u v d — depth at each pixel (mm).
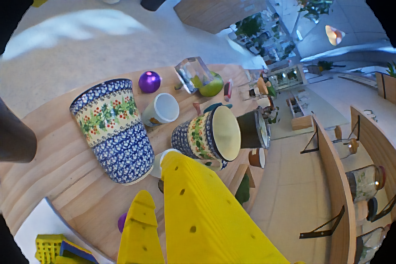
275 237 328
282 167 654
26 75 265
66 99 120
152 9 1386
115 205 153
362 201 117
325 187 363
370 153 233
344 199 164
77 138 131
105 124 107
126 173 124
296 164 606
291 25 8454
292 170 587
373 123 198
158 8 1459
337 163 261
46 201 66
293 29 8458
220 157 180
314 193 383
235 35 4086
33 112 73
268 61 14345
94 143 108
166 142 251
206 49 2451
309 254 183
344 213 142
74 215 99
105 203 142
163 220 206
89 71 799
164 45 1550
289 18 7601
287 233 313
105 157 114
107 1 775
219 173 362
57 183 94
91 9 677
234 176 418
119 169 120
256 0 1621
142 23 1288
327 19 2271
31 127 70
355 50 1383
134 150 129
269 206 477
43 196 69
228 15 2177
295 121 867
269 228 378
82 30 670
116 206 154
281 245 284
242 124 260
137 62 1203
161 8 1621
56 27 392
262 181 647
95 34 802
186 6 1781
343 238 95
